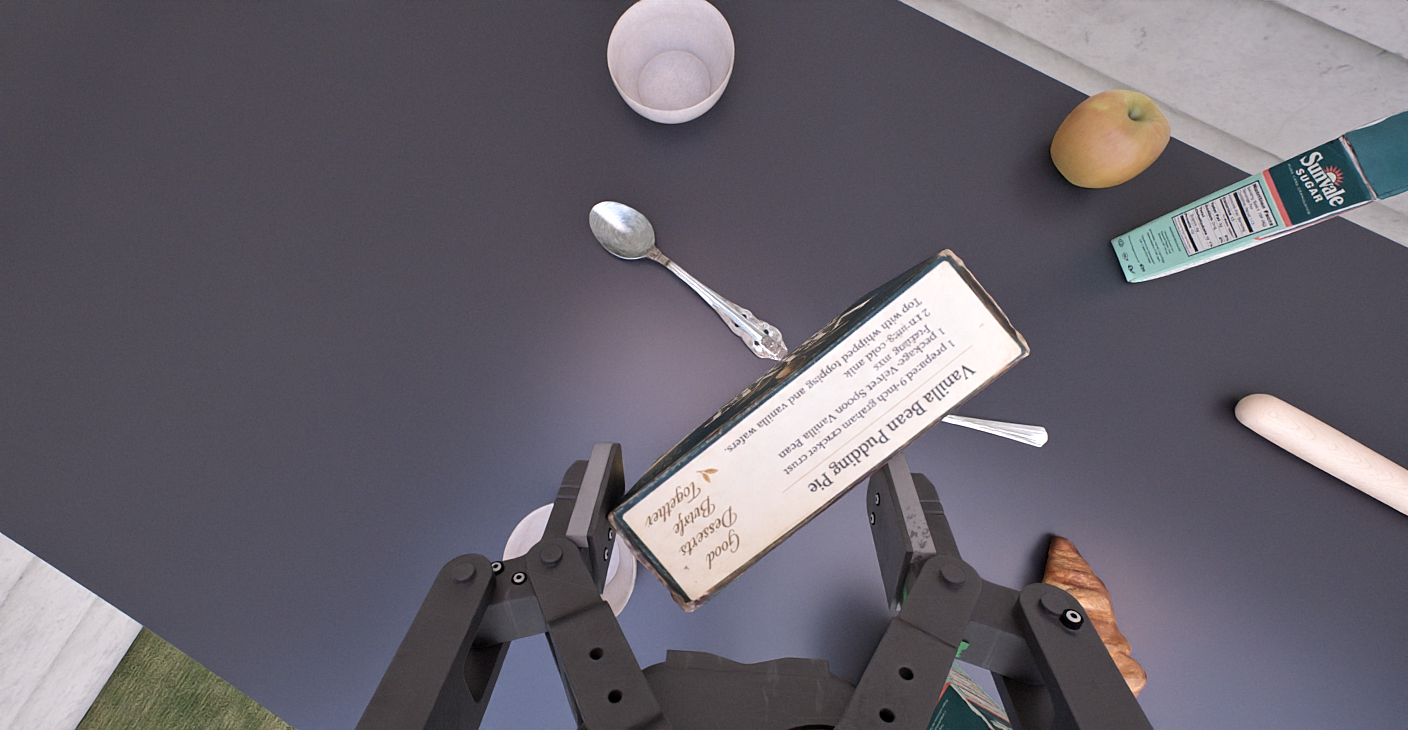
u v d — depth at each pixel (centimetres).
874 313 14.7
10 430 52.1
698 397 49.2
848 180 49.9
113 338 52.3
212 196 52.8
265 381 51.3
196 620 50.0
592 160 51.2
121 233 53.0
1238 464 46.6
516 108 51.9
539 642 48.4
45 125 54.1
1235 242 38.1
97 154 53.7
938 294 14.5
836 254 49.5
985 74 49.9
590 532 14.1
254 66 53.5
